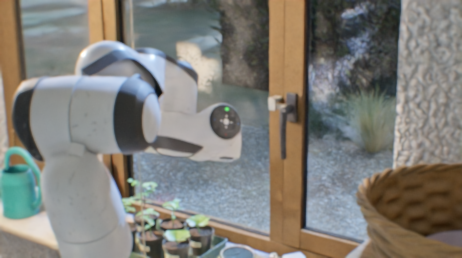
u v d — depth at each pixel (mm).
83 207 1046
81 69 1117
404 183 1075
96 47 1144
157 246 1958
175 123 1438
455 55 1103
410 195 1082
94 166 1052
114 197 1088
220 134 1435
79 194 1035
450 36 1099
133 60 1156
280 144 1825
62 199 1036
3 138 2480
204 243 1978
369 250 1114
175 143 1443
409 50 1141
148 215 1951
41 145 1072
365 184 1014
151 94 1076
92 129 1046
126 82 1065
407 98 1165
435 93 1136
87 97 1049
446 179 1091
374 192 1035
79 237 1073
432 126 1155
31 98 1067
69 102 1048
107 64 1115
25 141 1079
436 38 1111
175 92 1451
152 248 1954
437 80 1129
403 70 1155
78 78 1078
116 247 1116
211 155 1551
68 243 1086
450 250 832
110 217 1082
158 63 1299
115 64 1130
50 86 1070
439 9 1096
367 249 1117
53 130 1057
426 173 1085
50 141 1065
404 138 1185
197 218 2015
